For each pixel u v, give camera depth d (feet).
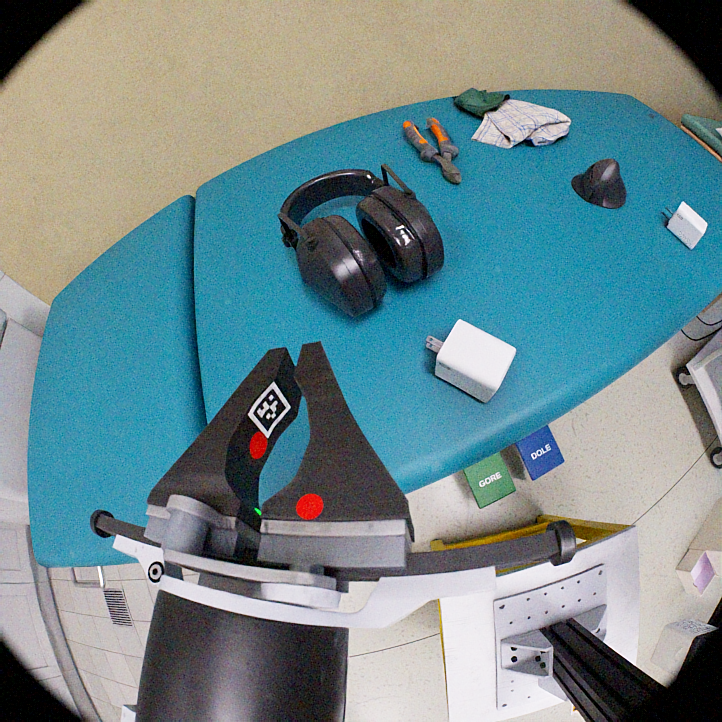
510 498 2.623
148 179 1.672
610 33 1.092
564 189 1.130
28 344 1.678
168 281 1.381
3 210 1.086
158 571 0.240
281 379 0.417
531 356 0.878
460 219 1.149
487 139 1.355
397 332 1.003
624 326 0.834
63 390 1.302
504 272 1.013
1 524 2.489
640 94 1.723
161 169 1.661
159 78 1.099
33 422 1.291
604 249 0.965
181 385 1.111
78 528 0.937
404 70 1.587
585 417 2.730
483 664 0.989
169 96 1.239
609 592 0.970
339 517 0.244
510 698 0.820
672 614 1.412
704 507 1.812
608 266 0.934
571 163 1.203
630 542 1.050
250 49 1.181
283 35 1.161
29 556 2.839
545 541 0.202
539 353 0.875
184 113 1.392
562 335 0.879
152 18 0.725
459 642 1.082
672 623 1.343
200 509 0.241
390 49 1.414
